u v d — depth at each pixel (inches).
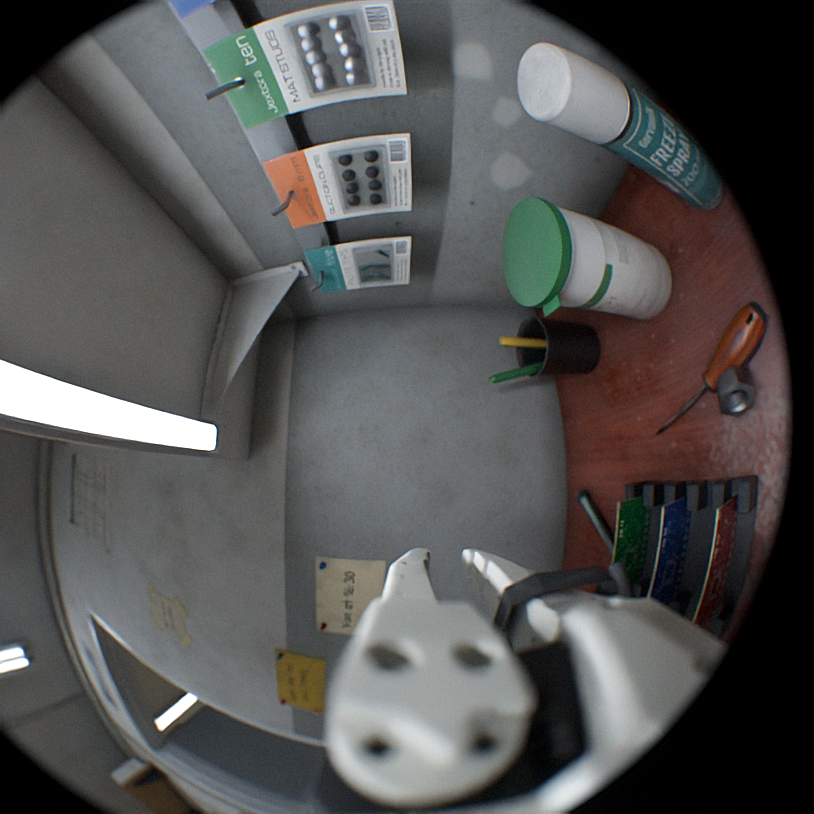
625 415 5.32
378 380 13.08
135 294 5.98
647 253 2.18
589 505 6.82
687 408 2.28
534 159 3.47
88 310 4.40
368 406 12.91
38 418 2.86
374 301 13.38
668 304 2.42
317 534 12.08
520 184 4.68
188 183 5.38
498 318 12.06
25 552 18.34
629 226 2.80
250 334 10.46
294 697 9.64
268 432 14.01
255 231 8.30
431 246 8.86
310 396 13.84
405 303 13.34
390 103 3.11
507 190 5.14
